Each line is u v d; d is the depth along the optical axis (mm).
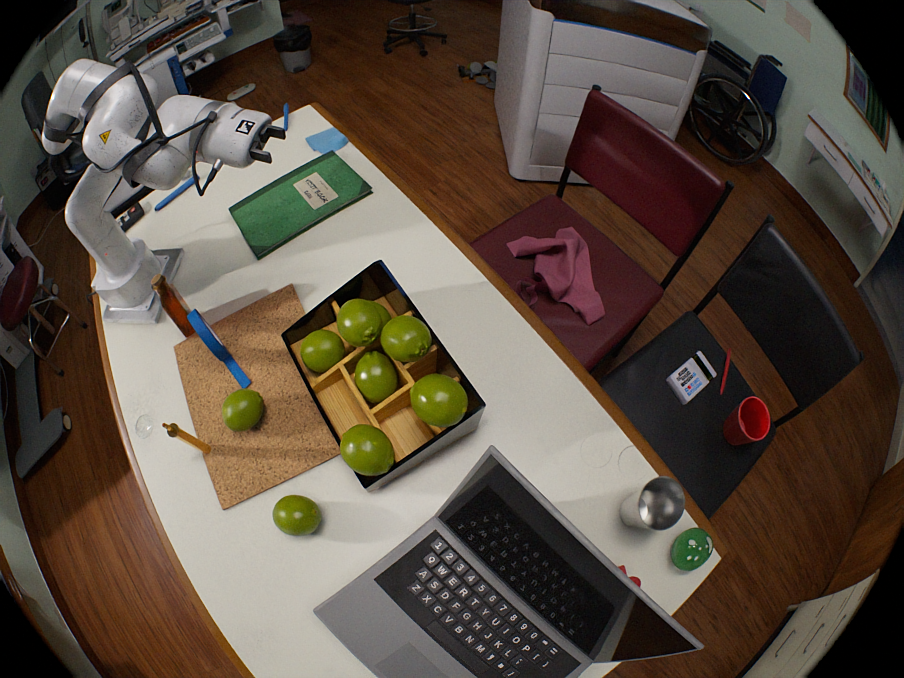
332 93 2292
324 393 620
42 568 868
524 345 678
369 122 2121
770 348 786
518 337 684
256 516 550
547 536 371
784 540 1102
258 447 594
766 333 785
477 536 477
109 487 1221
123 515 1177
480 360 666
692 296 1616
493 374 655
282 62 2437
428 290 724
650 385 912
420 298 717
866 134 952
